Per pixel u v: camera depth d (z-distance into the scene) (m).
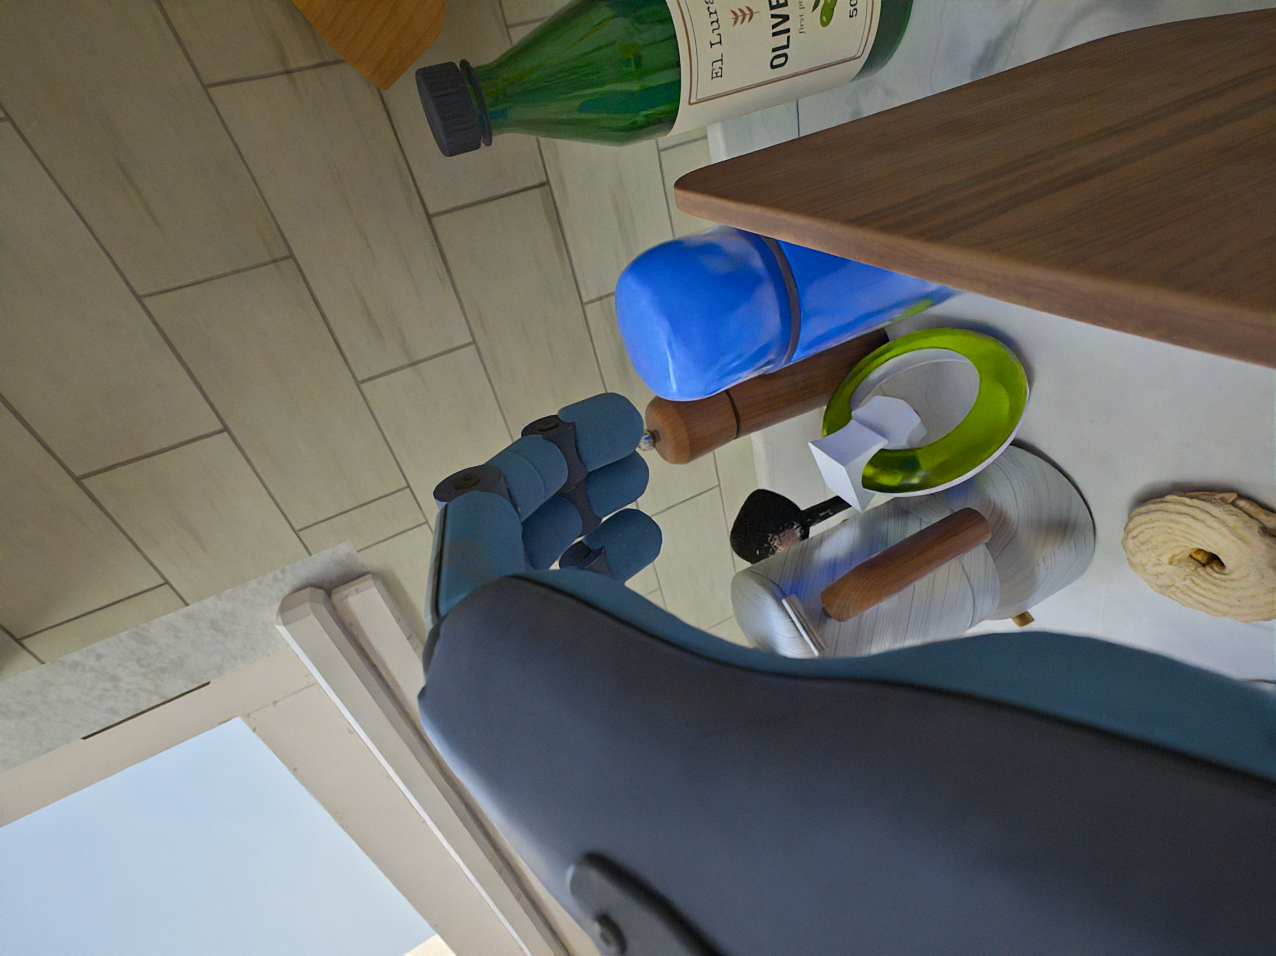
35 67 0.257
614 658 0.053
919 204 0.112
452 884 0.665
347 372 0.351
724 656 0.052
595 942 0.051
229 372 0.327
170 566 0.354
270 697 0.483
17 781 0.432
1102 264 0.078
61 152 0.269
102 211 0.281
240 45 0.278
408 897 0.644
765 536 0.378
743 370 0.233
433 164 0.326
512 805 0.054
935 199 0.113
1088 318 0.079
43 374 0.296
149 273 0.297
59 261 0.283
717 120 0.291
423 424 0.381
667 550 0.509
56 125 0.266
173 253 0.297
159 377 0.315
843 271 0.227
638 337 0.237
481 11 0.308
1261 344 0.065
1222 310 0.066
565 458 0.119
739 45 0.260
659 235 0.395
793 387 0.373
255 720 0.486
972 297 0.321
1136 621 0.312
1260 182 0.089
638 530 0.138
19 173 0.267
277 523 0.369
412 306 0.351
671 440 0.357
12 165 0.265
